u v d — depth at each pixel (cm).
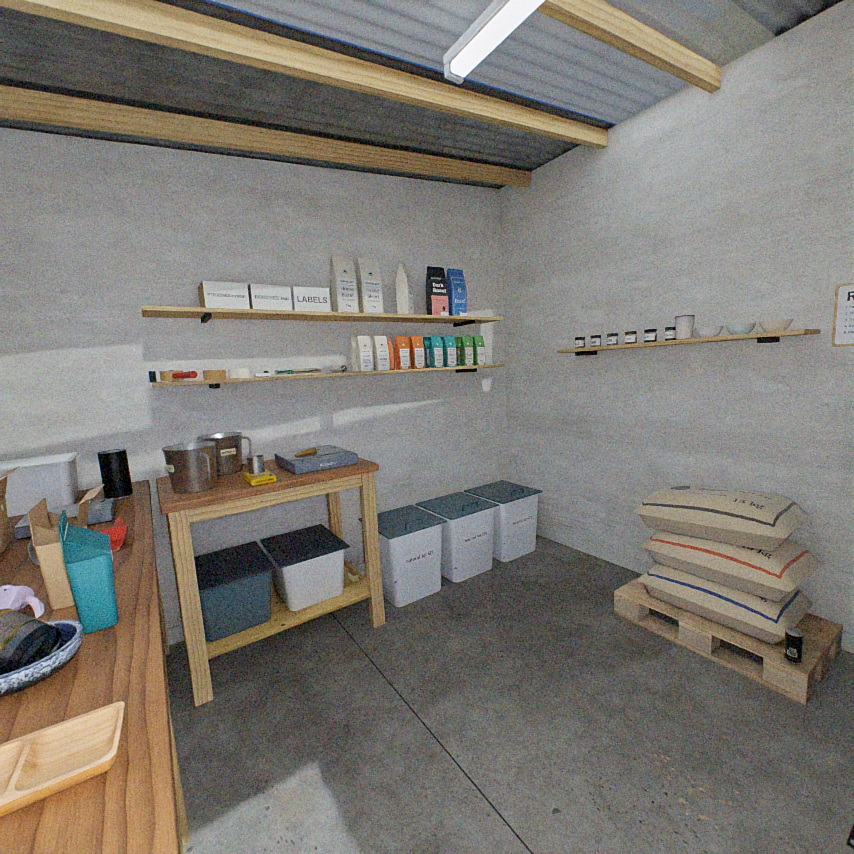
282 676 193.1
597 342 260.5
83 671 69.9
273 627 197.6
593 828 123.2
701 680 176.8
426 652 203.9
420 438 302.5
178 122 179.5
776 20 174.8
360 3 138.3
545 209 294.3
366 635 219.8
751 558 178.3
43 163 179.9
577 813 127.5
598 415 279.5
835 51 170.3
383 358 259.5
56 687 66.5
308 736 160.1
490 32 134.8
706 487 210.0
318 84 175.3
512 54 172.0
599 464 283.4
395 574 239.8
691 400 231.0
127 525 129.9
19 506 160.2
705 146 211.2
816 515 192.9
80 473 195.1
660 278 236.6
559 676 183.5
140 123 172.2
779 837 118.3
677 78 209.6
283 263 239.2
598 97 214.7
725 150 204.6
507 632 215.7
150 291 204.8
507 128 235.6
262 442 240.3
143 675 68.2
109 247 194.6
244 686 188.1
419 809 131.2
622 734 153.5
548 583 261.4
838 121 172.0
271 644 216.7
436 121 217.7
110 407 199.5
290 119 198.0
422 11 144.5
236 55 138.7
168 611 220.0
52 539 88.3
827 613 193.9
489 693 176.2
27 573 109.0
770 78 187.7
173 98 171.8
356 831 125.9
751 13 169.1
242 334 229.9
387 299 278.6
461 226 308.5
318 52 152.5
